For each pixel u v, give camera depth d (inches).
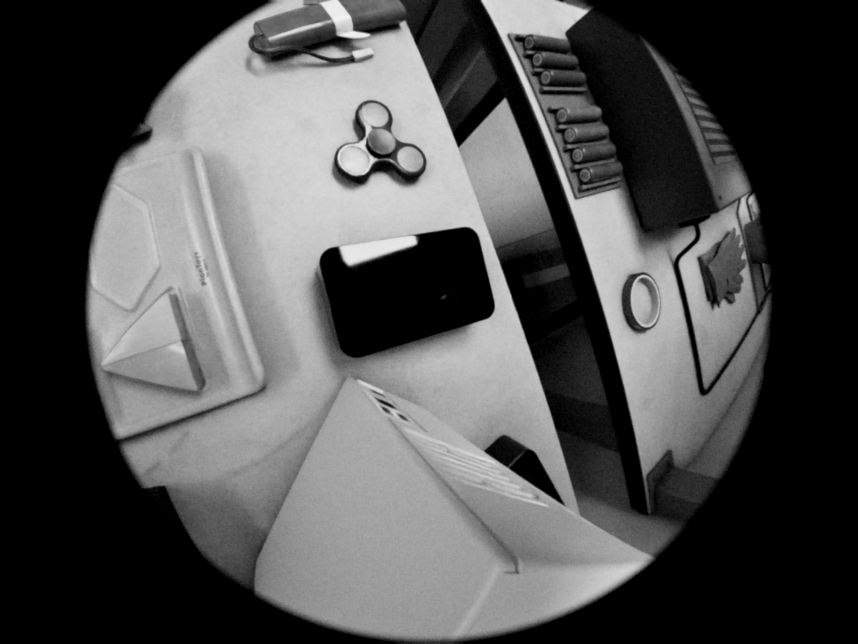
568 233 13.00
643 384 13.80
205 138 7.47
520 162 57.24
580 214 12.70
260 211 7.99
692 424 15.75
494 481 3.97
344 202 8.89
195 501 6.82
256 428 7.62
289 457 7.87
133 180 6.38
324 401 8.34
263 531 7.41
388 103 9.62
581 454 21.42
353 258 7.54
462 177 10.52
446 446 4.90
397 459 3.51
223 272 6.86
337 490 4.65
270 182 8.12
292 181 8.35
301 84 8.55
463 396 10.01
